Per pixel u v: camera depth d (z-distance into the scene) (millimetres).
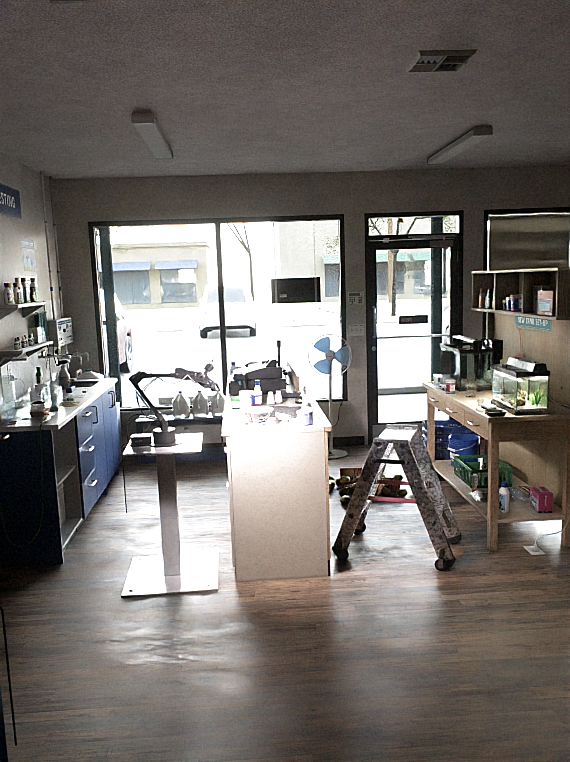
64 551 4521
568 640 3218
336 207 6711
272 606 3653
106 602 3770
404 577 3948
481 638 3261
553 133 5188
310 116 4360
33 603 3790
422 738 2573
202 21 2719
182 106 4004
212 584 3917
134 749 2570
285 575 3982
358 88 3757
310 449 3875
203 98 3846
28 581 4087
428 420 5571
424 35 2968
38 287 5945
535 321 4748
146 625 3499
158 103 3920
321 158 5889
